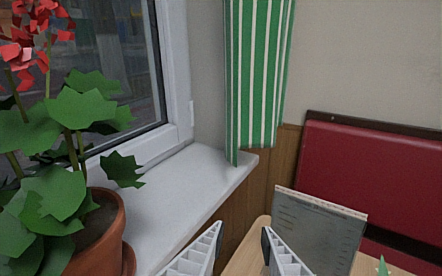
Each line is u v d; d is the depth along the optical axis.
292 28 0.587
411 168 0.769
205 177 0.598
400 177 0.792
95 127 0.226
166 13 0.543
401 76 0.760
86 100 0.209
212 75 0.656
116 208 0.335
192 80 0.700
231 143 0.479
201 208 0.494
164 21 0.554
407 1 0.692
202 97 0.703
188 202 0.511
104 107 0.209
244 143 0.560
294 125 1.006
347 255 0.404
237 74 0.408
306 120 0.949
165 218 0.468
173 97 0.628
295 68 0.925
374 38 0.761
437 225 0.778
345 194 0.905
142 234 0.431
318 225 0.413
